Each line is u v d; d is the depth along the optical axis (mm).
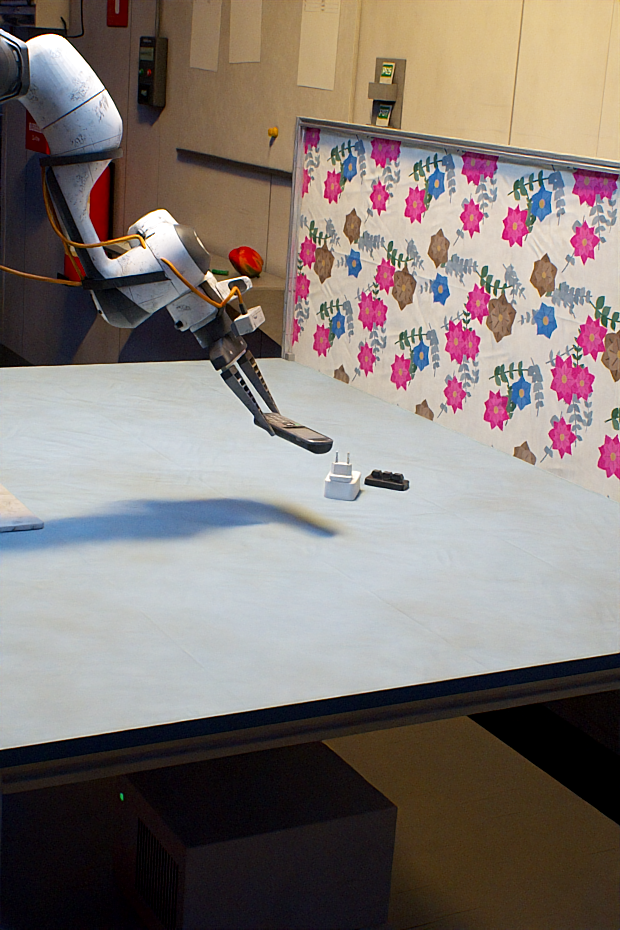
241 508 2413
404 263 3157
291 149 4158
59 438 2760
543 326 2754
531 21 3187
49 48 2109
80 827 2449
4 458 2604
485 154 2878
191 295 2300
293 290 3586
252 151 4374
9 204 6549
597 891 2366
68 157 2144
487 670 1831
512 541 2342
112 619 1909
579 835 2536
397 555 2236
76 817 2479
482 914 2278
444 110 3501
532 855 2461
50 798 2536
